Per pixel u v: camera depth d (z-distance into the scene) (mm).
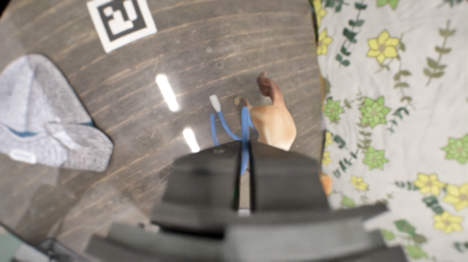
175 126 213
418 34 102
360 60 208
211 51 194
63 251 157
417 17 93
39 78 85
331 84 319
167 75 180
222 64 209
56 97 105
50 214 140
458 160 103
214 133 241
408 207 211
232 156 52
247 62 226
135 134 187
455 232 106
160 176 229
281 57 250
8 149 72
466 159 90
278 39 233
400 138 201
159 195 241
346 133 343
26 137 86
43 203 130
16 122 74
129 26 129
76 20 92
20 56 65
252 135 288
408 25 110
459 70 72
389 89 193
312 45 272
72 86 120
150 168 216
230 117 251
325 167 473
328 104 352
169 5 140
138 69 158
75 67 114
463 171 98
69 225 164
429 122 140
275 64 251
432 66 104
